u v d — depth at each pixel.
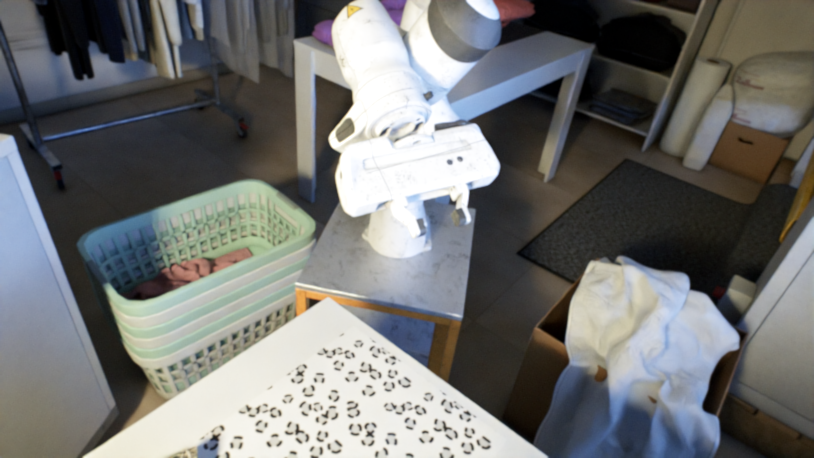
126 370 1.621
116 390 1.560
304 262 1.592
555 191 2.819
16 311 0.990
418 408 0.765
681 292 1.280
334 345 0.845
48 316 1.076
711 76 3.043
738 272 2.058
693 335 1.282
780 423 1.531
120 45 2.184
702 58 3.113
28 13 2.664
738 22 3.235
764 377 1.516
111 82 3.141
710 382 1.575
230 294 1.431
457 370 1.757
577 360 1.293
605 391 1.259
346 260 1.298
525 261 2.286
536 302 2.076
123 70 3.165
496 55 2.209
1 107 2.756
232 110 2.929
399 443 0.716
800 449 1.521
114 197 2.356
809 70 2.795
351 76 0.642
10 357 0.995
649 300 1.264
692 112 3.183
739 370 1.557
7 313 0.970
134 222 1.536
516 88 2.093
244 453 0.681
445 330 1.604
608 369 1.234
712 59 3.120
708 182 3.100
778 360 1.470
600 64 3.649
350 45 0.633
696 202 2.872
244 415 0.726
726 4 3.270
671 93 3.215
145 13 2.460
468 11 0.612
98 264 1.480
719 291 1.619
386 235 1.306
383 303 1.199
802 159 2.876
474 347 1.849
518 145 3.240
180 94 3.339
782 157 3.366
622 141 3.459
